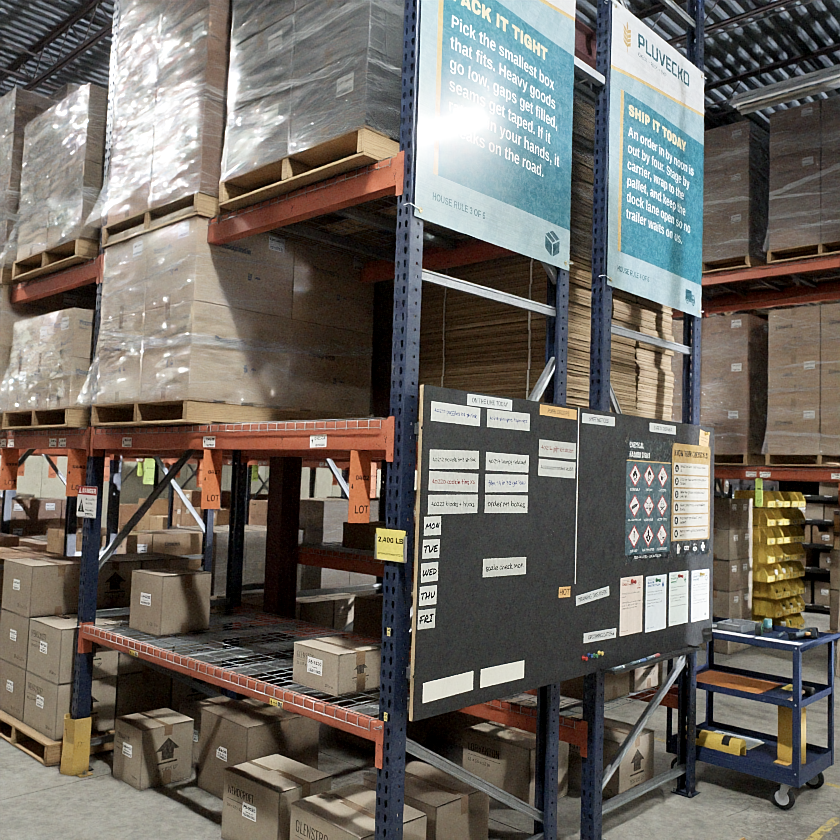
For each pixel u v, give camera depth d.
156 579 4.516
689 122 4.822
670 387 5.038
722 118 10.565
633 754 4.647
